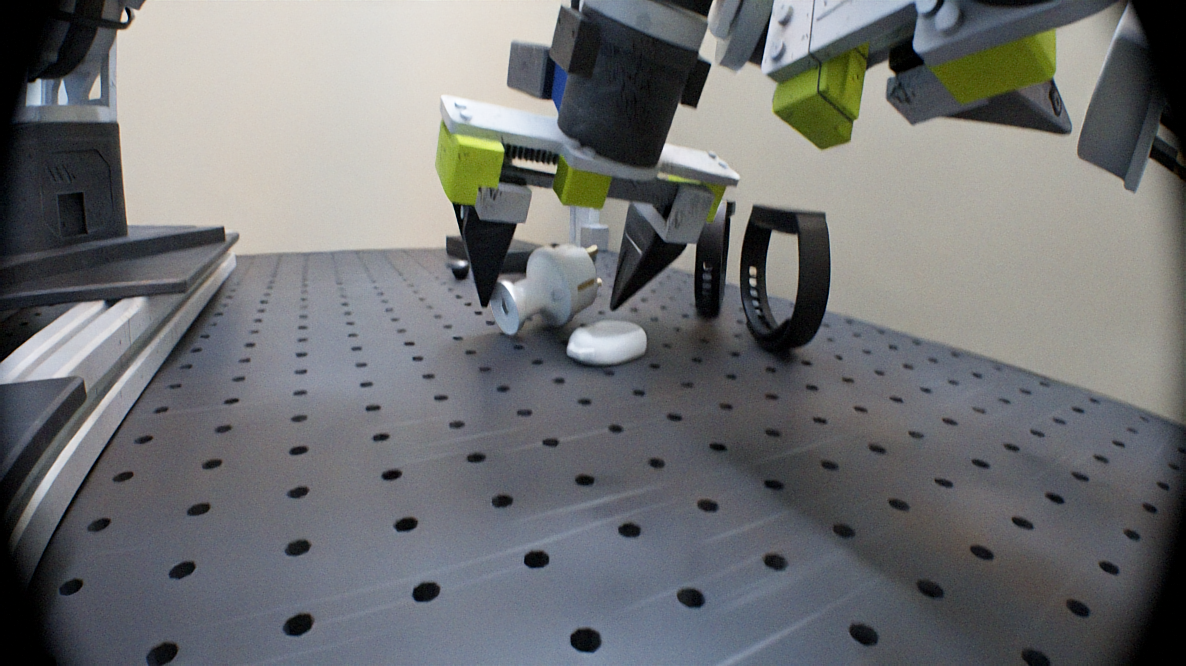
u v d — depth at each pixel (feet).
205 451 0.530
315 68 1.760
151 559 0.370
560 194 0.794
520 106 2.129
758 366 0.875
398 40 1.867
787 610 0.367
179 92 1.578
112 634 0.297
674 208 0.932
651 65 0.730
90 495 0.433
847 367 0.889
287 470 0.509
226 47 1.616
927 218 1.055
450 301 1.228
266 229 1.796
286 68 1.717
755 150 1.469
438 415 0.647
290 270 1.532
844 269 1.248
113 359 0.552
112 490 0.445
